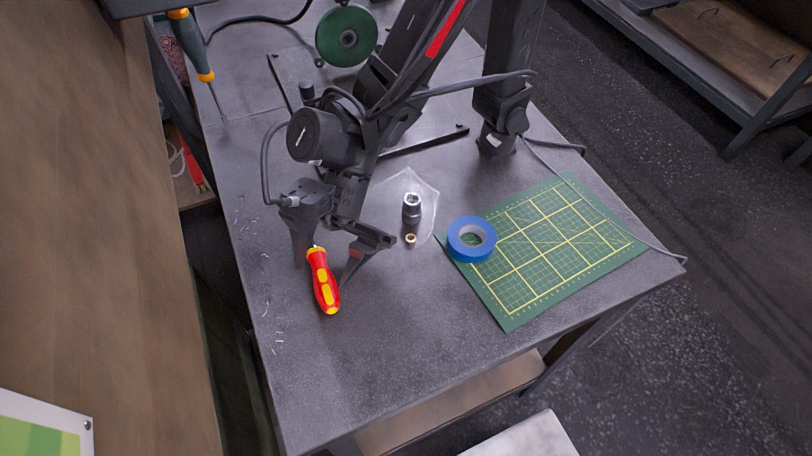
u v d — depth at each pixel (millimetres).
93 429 163
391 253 622
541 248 629
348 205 531
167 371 251
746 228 1594
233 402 834
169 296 300
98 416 169
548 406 1220
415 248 628
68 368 162
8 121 181
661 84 2075
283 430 486
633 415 1211
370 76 478
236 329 1096
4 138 174
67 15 299
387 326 559
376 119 454
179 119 1090
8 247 153
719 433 1190
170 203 391
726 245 1549
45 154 201
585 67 2138
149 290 268
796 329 1371
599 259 621
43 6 263
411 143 734
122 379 197
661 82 2084
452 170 717
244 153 728
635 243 638
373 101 482
